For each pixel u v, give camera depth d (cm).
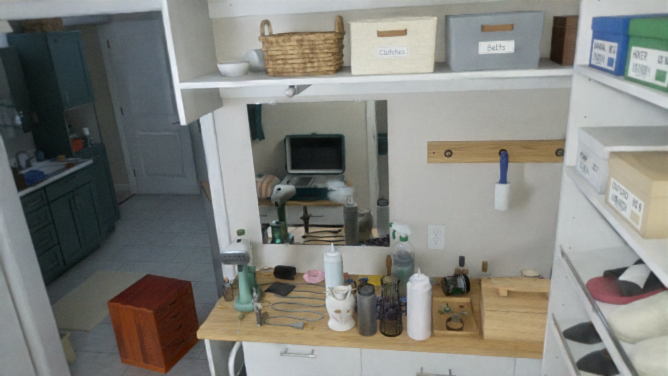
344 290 175.0
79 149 461.8
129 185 625.9
